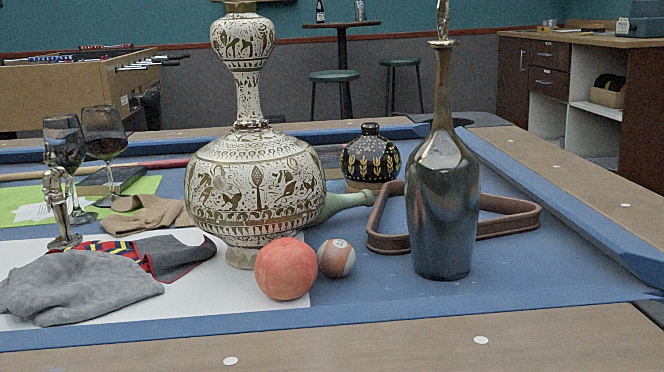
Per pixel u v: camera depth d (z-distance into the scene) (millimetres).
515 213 1032
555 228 974
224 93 4934
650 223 860
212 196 795
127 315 752
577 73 3757
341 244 811
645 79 3138
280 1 4762
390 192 1169
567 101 3830
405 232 988
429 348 573
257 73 832
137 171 1378
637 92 3154
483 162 1367
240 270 868
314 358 565
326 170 1316
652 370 523
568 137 3873
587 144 3896
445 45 730
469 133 1522
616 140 3904
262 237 815
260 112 850
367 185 1183
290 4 4774
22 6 4626
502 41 4840
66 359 584
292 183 801
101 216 1138
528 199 1123
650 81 3143
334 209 1021
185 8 4722
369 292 785
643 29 3210
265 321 640
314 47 4884
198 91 4913
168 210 1098
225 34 783
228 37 783
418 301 666
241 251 867
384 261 879
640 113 3189
